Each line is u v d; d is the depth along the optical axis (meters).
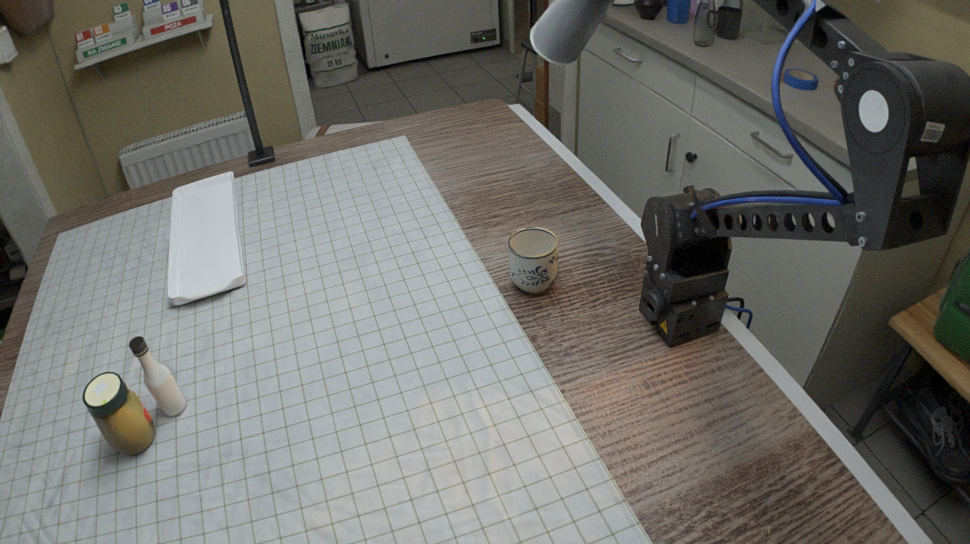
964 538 1.304
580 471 0.646
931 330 1.335
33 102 1.302
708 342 0.784
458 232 0.998
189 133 1.769
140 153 1.730
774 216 0.577
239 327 0.845
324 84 3.879
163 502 0.618
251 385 0.759
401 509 0.618
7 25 1.190
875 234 0.373
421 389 0.746
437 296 0.879
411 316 0.849
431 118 1.347
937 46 1.294
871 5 1.452
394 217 1.042
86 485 0.628
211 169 1.235
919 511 1.392
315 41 3.671
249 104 1.160
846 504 0.578
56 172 1.413
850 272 1.270
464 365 0.774
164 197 1.159
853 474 0.609
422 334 0.821
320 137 1.309
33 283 0.959
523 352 0.787
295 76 1.885
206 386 0.758
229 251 0.978
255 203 1.108
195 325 0.852
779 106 0.391
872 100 0.346
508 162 1.172
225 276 0.926
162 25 1.510
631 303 0.850
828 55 0.408
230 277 0.923
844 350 1.505
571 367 0.764
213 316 0.866
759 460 0.637
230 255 0.969
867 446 1.590
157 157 1.766
